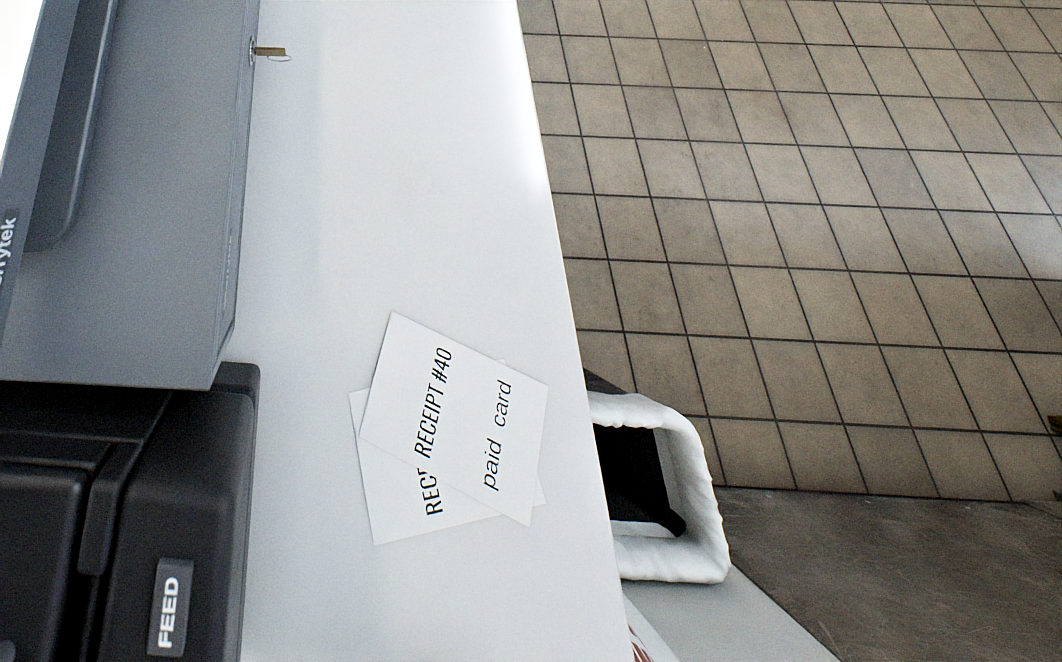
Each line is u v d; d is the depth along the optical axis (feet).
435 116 1.251
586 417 0.982
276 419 0.983
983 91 4.221
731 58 4.363
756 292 3.568
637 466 2.789
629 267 3.642
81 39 0.934
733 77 4.285
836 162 3.967
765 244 3.706
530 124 1.241
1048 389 3.311
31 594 0.553
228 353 1.032
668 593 2.179
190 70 0.959
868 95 4.209
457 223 1.140
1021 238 3.717
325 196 1.168
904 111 4.147
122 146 0.895
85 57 0.918
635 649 1.462
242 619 0.815
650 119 4.126
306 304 1.070
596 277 3.614
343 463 0.953
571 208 3.823
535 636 0.851
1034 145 4.019
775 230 3.748
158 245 0.823
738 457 3.162
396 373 1.010
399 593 0.874
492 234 1.130
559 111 4.159
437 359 1.020
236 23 1.003
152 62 0.966
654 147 4.025
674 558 2.257
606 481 2.846
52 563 0.564
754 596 2.183
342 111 1.257
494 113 1.254
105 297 0.790
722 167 3.953
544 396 0.993
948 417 3.248
